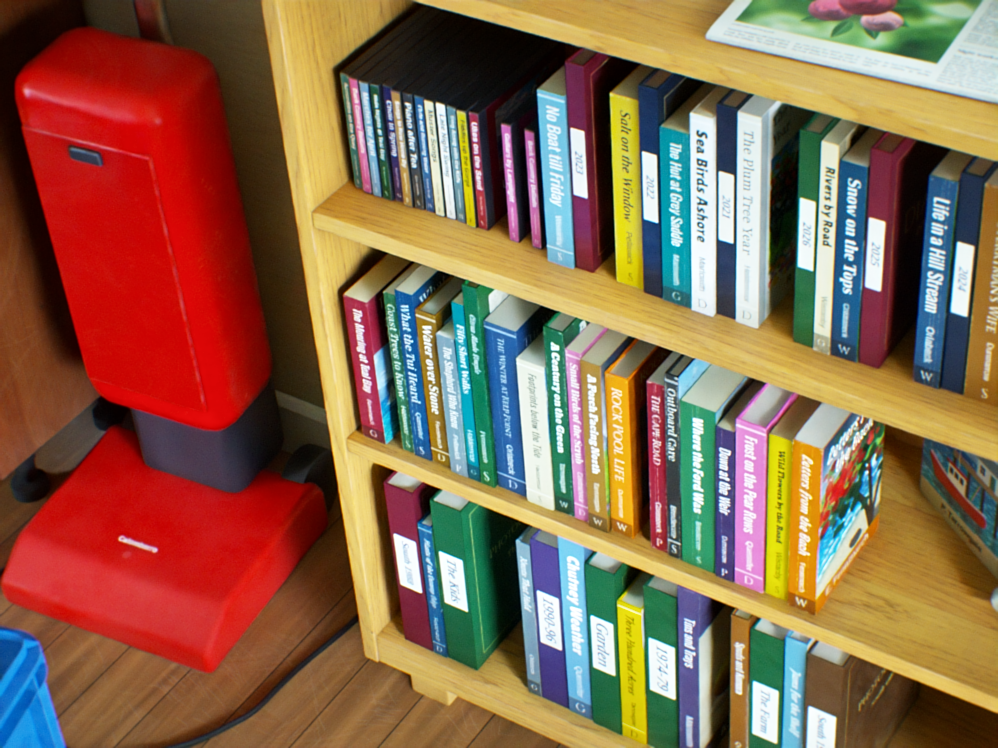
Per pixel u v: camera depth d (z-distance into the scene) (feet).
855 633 6.054
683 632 6.523
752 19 5.141
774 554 6.081
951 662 5.945
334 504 8.456
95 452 8.380
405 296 6.332
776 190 5.507
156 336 7.522
